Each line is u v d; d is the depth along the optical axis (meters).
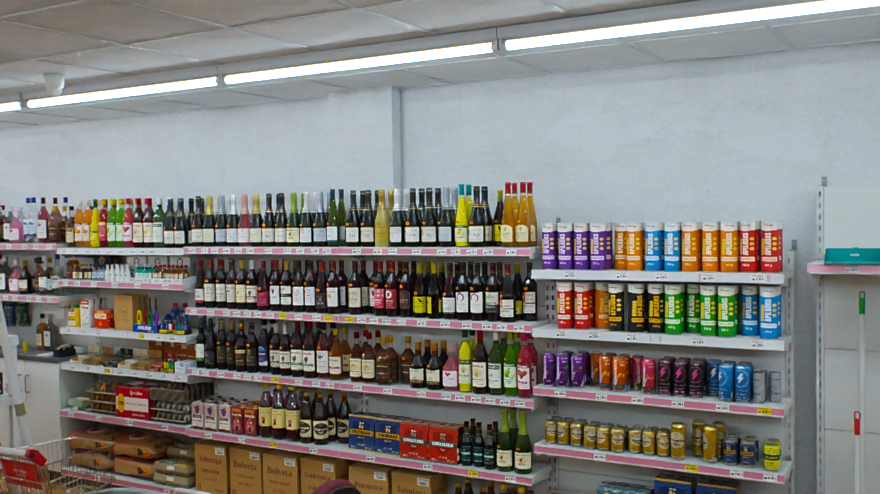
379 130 5.200
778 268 3.916
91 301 6.125
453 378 4.715
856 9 3.375
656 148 4.505
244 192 5.858
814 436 4.192
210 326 5.573
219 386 5.815
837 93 4.084
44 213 6.325
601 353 4.425
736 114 4.307
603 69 4.625
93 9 3.159
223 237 5.484
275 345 5.310
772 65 4.217
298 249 5.150
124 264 6.330
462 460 4.679
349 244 4.993
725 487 4.036
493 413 4.836
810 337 4.183
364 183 5.267
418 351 4.839
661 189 4.501
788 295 4.123
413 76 4.810
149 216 5.792
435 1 3.131
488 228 4.687
